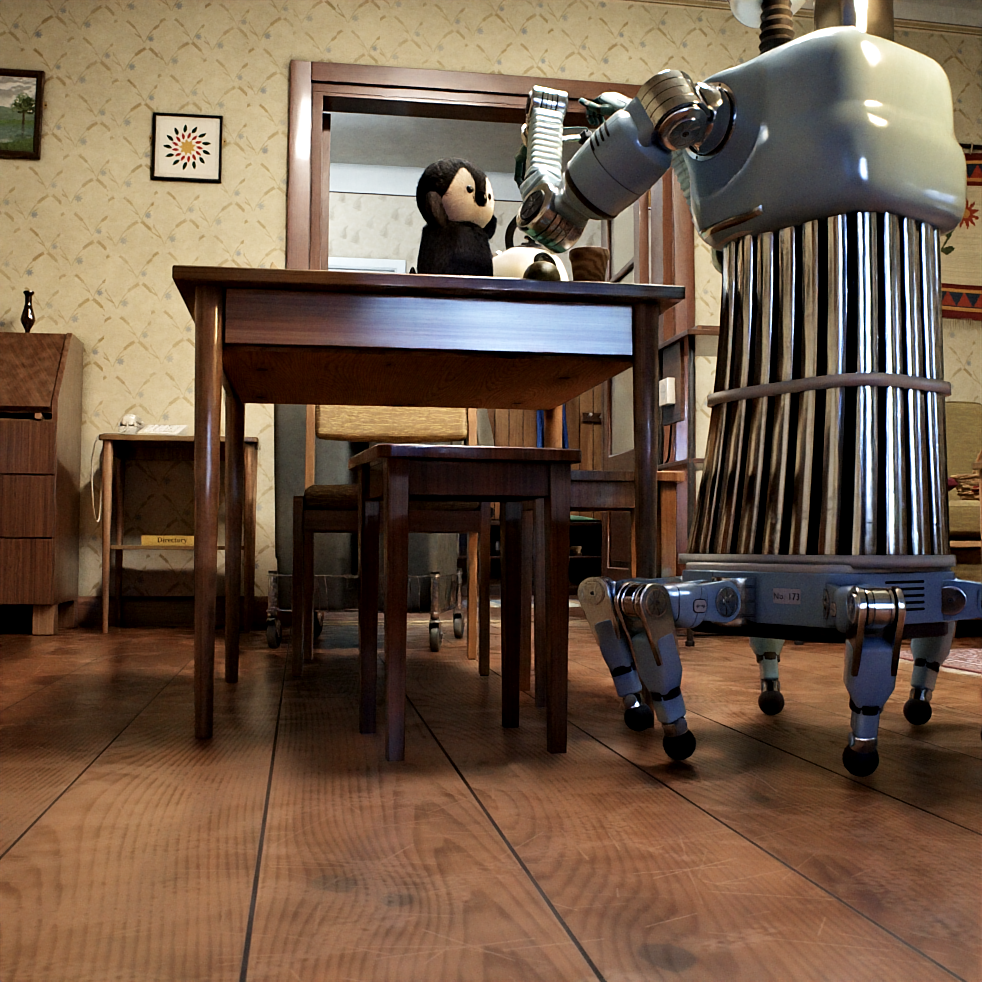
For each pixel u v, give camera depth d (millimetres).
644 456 1919
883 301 1606
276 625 3307
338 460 3330
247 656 3089
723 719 1997
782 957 834
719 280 4641
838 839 1173
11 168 4195
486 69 4519
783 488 1669
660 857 1109
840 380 1590
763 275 1713
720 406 1791
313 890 997
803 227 1650
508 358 1918
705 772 1528
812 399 1629
